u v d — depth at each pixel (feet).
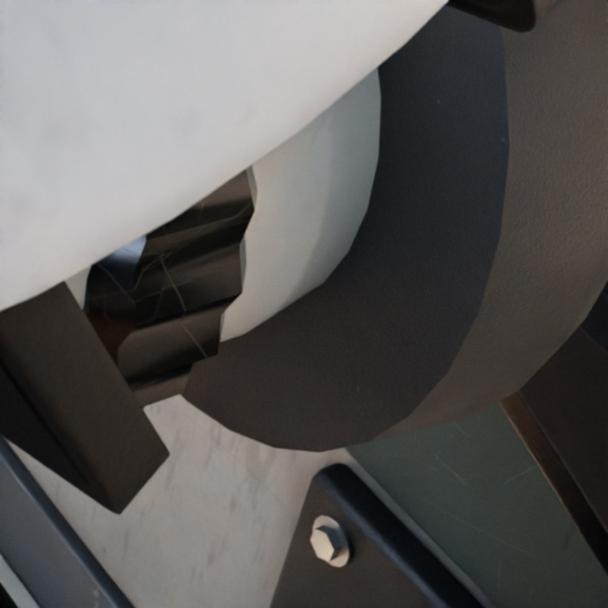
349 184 0.508
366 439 0.557
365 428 0.556
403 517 1.508
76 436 0.230
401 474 1.478
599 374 1.129
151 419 1.824
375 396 0.548
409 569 1.456
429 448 1.438
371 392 0.549
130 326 0.447
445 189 0.496
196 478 1.780
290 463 1.630
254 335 0.594
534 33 0.469
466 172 0.487
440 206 0.499
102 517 1.984
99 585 2.013
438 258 0.506
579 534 1.317
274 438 0.601
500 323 0.511
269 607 1.653
